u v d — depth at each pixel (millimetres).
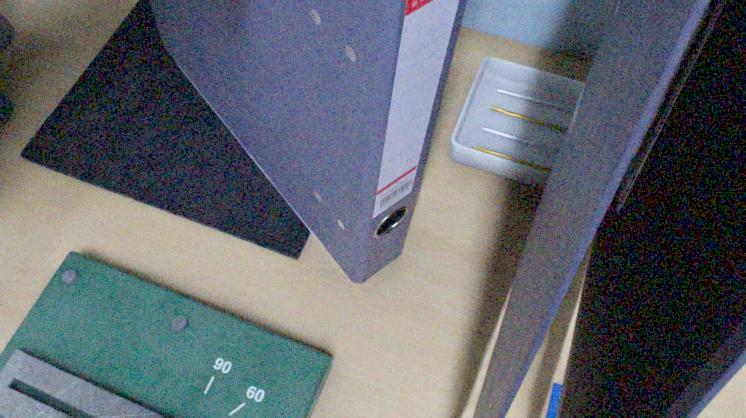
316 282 505
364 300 496
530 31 606
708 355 189
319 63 327
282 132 441
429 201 536
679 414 196
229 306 498
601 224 491
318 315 491
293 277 508
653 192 344
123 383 452
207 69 515
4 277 517
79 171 559
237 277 509
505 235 518
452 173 549
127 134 577
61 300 484
